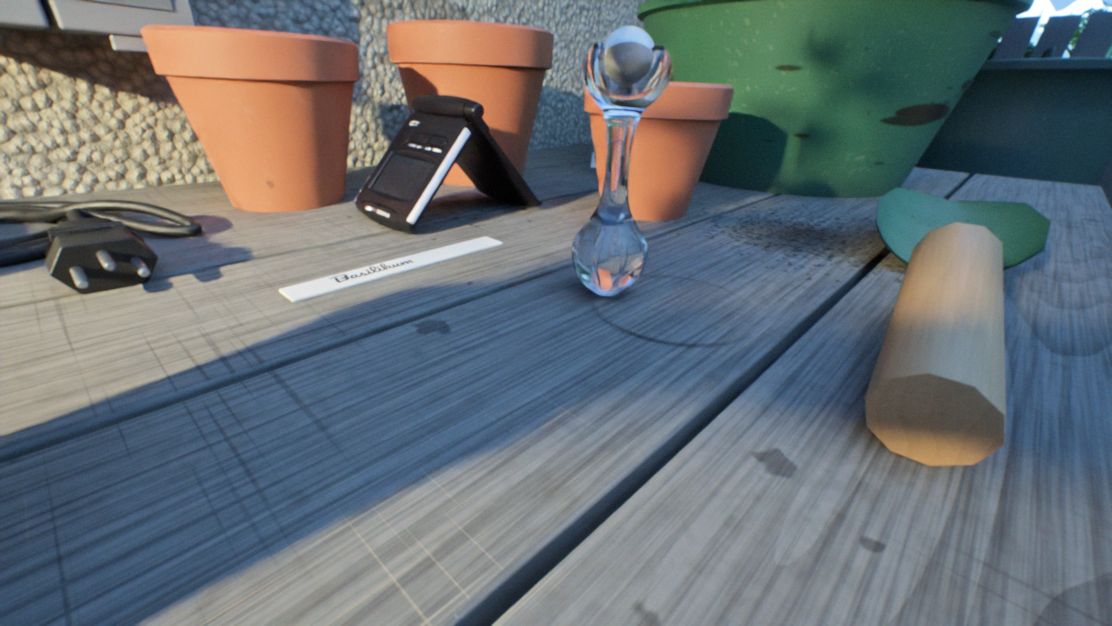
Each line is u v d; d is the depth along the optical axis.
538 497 0.114
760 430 0.139
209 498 0.110
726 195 0.435
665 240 0.303
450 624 0.087
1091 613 0.094
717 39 0.412
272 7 0.414
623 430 0.137
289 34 0.280
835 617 0.090
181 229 0.271
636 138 0.312
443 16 0.525
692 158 0.323
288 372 0.157
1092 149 1.620
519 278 0.239
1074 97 1.568
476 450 0.128
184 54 0.269
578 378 0.160
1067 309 0.227
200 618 0.086
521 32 0.368
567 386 0.156
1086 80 1.546
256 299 0.205
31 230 0.276
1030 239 0.252
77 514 0.105
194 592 0.090
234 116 0.291
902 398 0.123
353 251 0.264
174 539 0.100
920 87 0.391
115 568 0.094
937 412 0.120
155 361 0.160
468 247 0.272
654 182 0.327
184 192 0.373
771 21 0.379
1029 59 1.581
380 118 0.513
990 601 0.095
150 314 0.189
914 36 0.364
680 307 0.214
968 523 0.111
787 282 0.246
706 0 0.397
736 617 0.090
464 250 0.267
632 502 0.114
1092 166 1.652
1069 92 1.568
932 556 0.103
